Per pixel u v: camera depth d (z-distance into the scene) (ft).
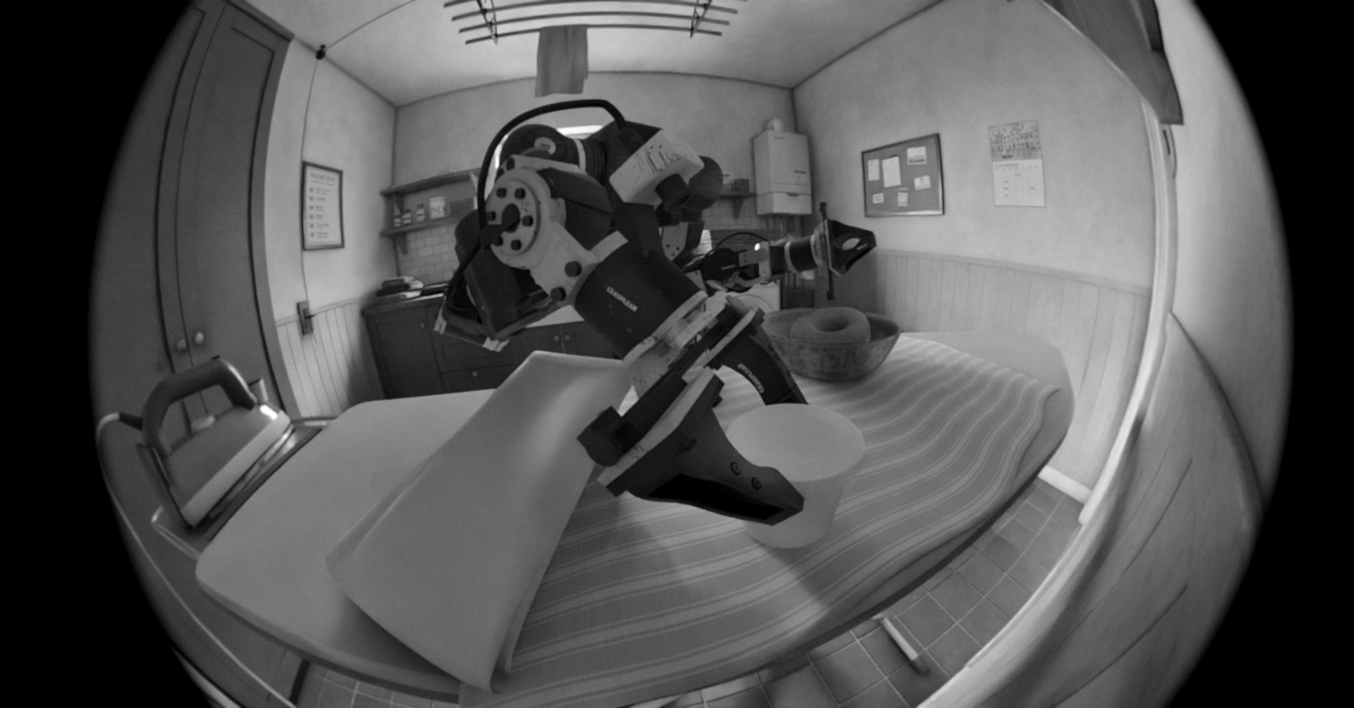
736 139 8.653
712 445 0.380
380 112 4.985
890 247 6.589
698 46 6.300
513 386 0.742
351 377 4.716
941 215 5.085
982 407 0.869
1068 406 0.723
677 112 8.034
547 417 0.668
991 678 0.427
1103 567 0.245
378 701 0.896
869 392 1.100
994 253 4.131
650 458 0.334
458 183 6.939
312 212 3.398
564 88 3.933
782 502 0.402
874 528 0.526
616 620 0.392
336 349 4.306
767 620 0.381
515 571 0.359
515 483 0.503
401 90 5.001
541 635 0.347
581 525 0.598
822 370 1.048
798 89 8.348
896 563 0.433
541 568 0.439
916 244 5.853
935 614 2.075
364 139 4.640
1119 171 1.569
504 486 0.500
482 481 0.506
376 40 2.888
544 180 0.475
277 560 0.247
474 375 6.389
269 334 1.728
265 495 0.392
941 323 5.505
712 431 0.398
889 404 0.997
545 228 0.485
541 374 0.807
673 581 0.470
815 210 9.049
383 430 0.899
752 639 0.352
